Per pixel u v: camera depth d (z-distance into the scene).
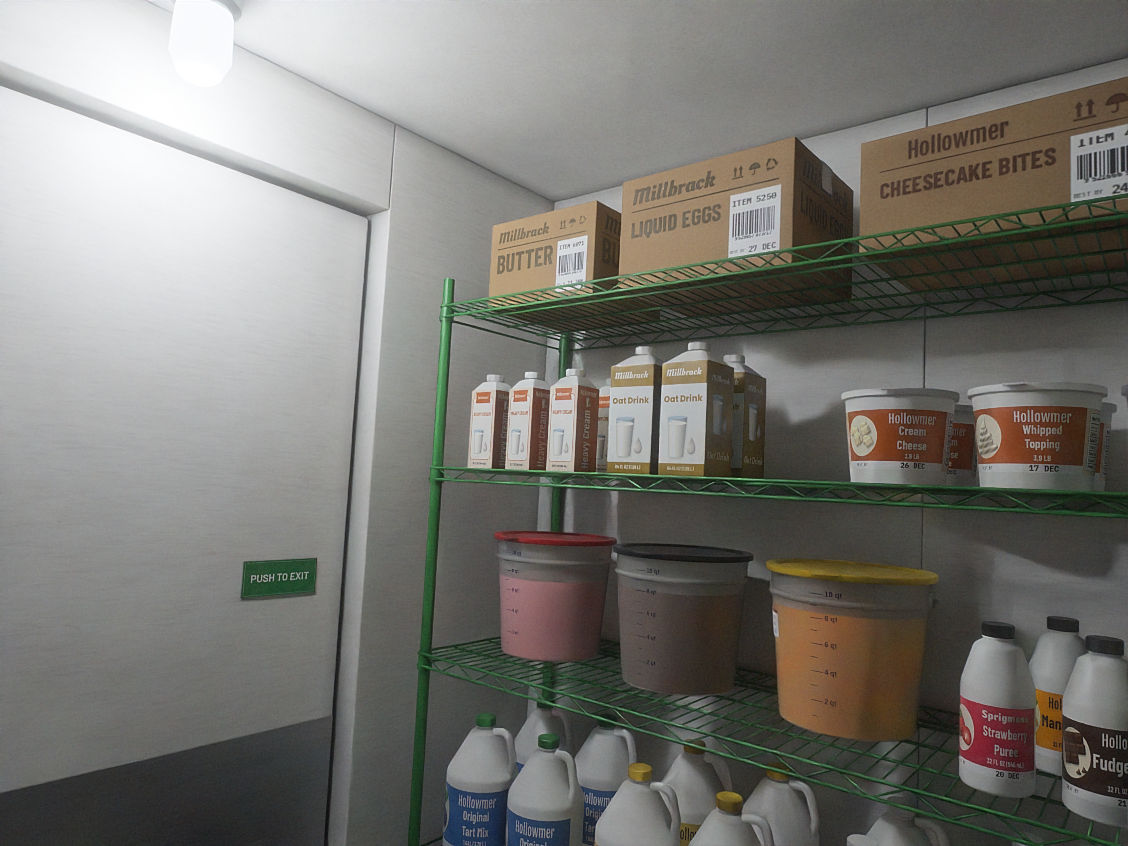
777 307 1.523
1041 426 0.967
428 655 1.594
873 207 1.168
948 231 1.092
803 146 1.287
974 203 1.072
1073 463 0.960
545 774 1.463
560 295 1.456
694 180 1.383
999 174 1.054
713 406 1.309
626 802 1.337
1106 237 1.051
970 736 0.997
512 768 1.575
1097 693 0.914
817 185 1.331
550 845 1.423
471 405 1.676
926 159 1.122
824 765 1.059
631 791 1.345
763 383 1.466
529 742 1.721
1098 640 0.935
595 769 1.598
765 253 1.190
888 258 1.177
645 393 1.376
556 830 1.427
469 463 1.662
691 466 1.299
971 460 1.239
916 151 1.132
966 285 1.319
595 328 1.812
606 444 1.606
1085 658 0.944
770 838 1.213
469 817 1.536
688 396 1.316
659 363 1.396
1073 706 0.933
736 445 1.403
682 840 1.445
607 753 1.613
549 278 1.601
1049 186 1.012
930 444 1.075
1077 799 0.918
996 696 0.976
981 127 1.075
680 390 1.328
